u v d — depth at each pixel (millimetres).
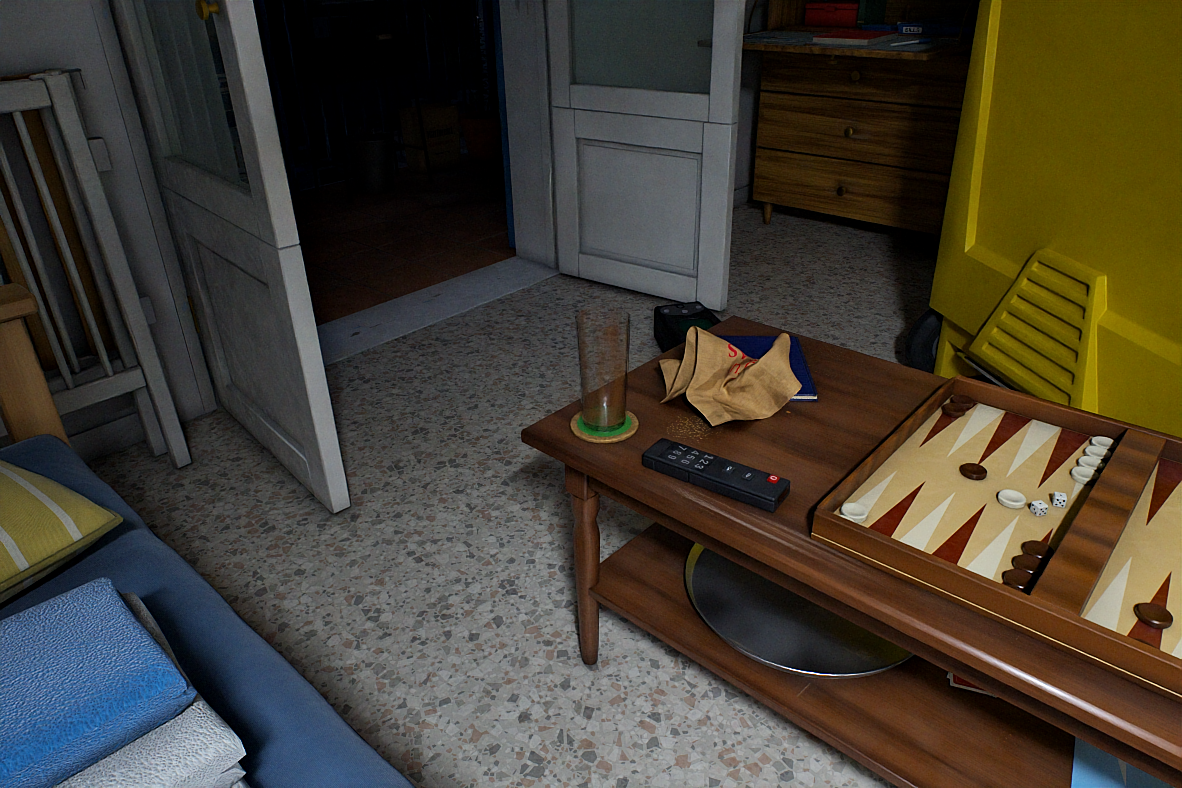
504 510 1622
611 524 1574
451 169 4189
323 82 3450
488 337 2351
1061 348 1522
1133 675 685
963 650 729
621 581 1196
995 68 1642
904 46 2341
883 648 1066
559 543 1527
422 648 1305
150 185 1751
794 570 833
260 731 676
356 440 1870
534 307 2540
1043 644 727
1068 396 1505
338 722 709
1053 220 1544
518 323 2434
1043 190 1559
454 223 3352
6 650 544
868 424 1065
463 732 1163
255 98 1248
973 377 2061
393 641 1320
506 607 1382
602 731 1158
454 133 4155
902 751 933
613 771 1101
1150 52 1295
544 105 2581
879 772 921
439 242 3137
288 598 1415
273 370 1635
